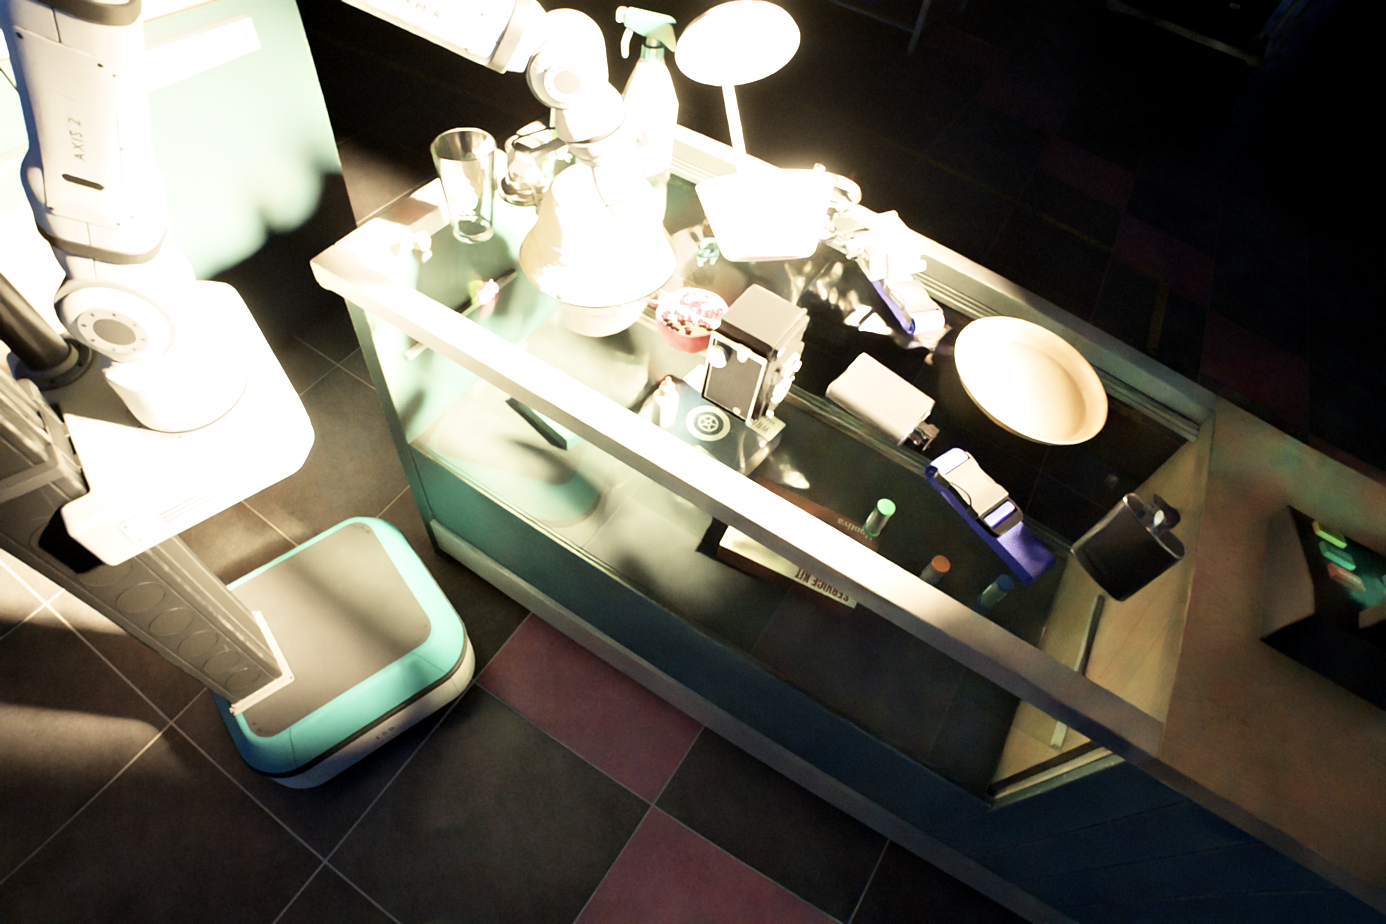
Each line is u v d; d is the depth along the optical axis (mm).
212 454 780
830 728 1208
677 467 841
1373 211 3732
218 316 898
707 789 1541
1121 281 2872
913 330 1017
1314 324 2950
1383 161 4179
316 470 1855
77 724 1412
